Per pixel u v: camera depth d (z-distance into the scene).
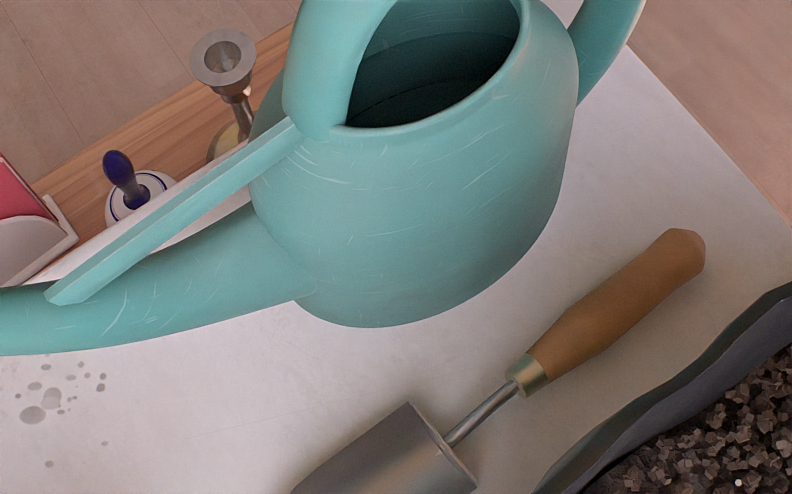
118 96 1.482
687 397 0.255
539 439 0.436
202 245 0.383
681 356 0.446
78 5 1.551
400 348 0.454
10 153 1.457
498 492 0.428
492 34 0.433
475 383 0.447
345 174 0.346
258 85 0.753
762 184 1.374
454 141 0.344
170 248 0.383
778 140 1.398
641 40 1.470
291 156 0.352
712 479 0.303
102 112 1.473
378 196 0.351
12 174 0.623
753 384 0.315
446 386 0.447
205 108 0.749
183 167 0.731
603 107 0.494
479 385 0.446
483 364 0.450
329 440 0.440
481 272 0.432
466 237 0.386
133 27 1.527
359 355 0.454
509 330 0.455
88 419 0.449
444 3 0.413
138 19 1.532
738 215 0.469
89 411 0.451
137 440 0.445
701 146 0.484
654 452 0.310
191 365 0.456
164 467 0.439
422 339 0.455
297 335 0.459
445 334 0.456
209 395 0.451
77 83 1.495
